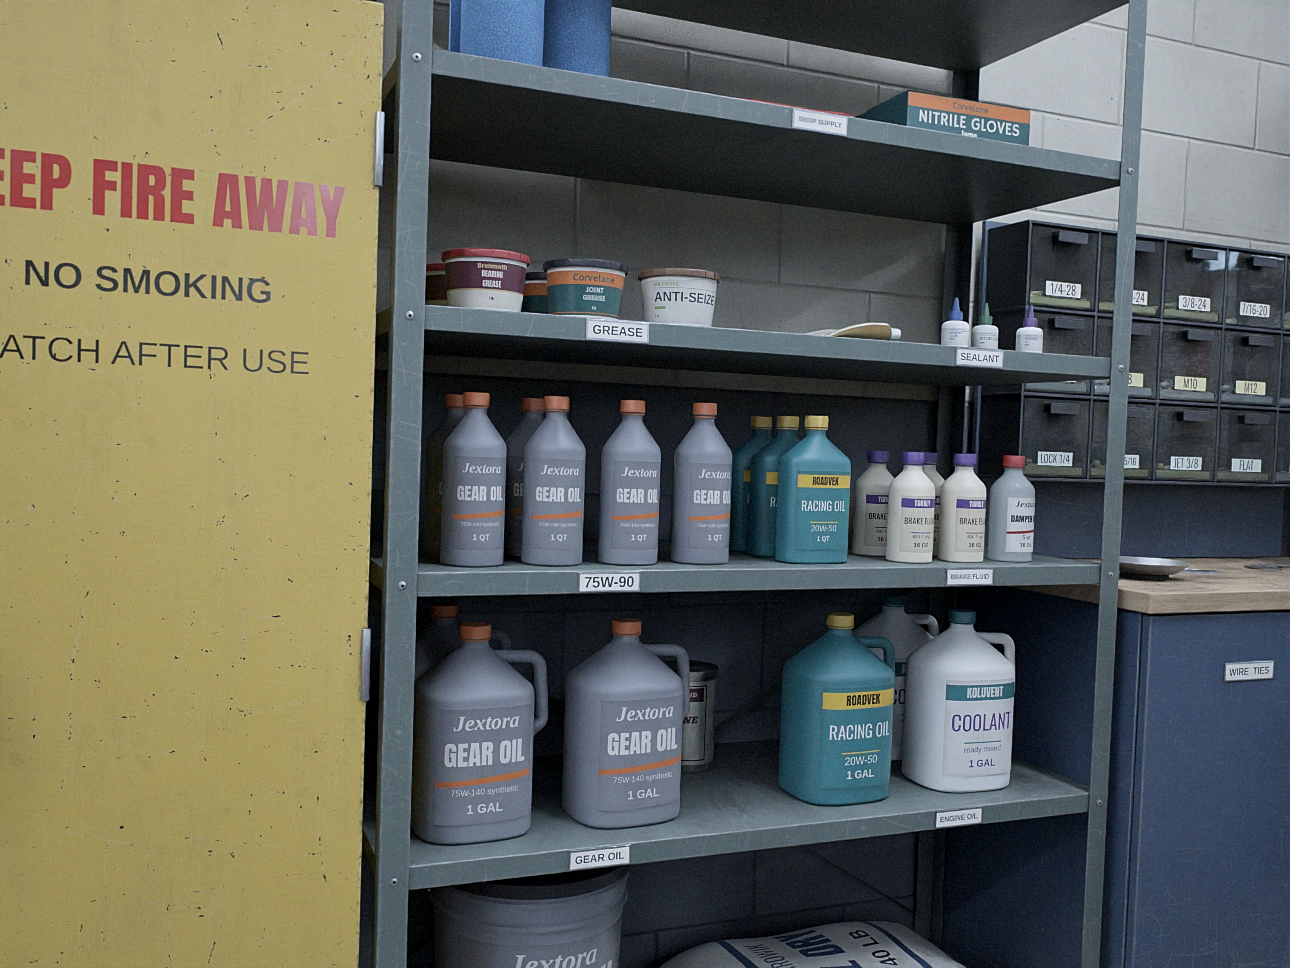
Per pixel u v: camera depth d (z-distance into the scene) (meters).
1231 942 1.990
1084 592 2.004
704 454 1.664
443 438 1.645
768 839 1.681
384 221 1.897
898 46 2.144
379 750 1.477
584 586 1.552
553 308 1.607
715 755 2.060
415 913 1.972
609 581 1.565
